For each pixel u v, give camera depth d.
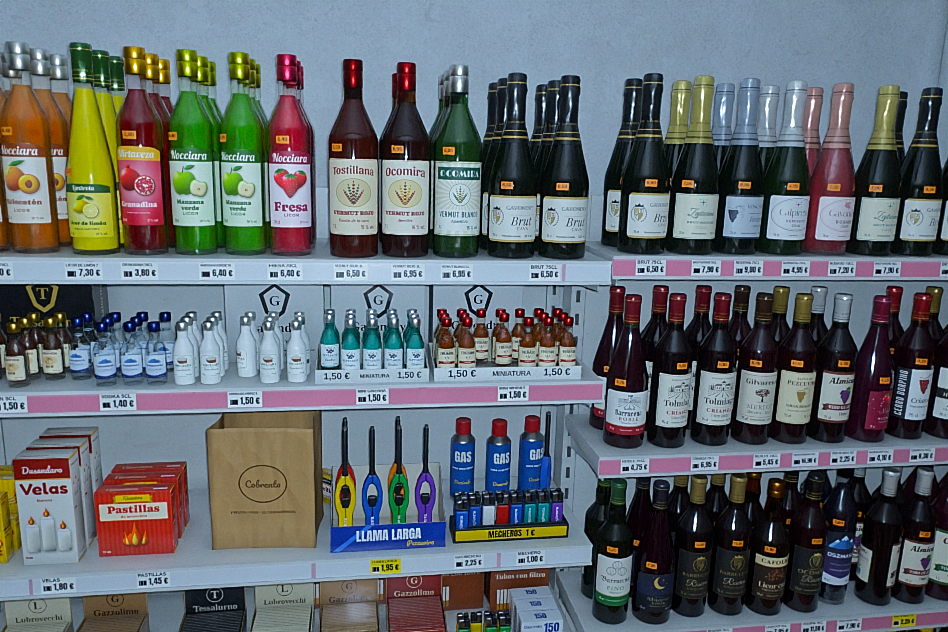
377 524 1.392
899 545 1.565
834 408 1.466
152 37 1.473
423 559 1.371
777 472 1.726
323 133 1.563
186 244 1.222
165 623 1.542
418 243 1.277
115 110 1.259
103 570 1.286
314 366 1.385
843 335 1.450
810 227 1.408
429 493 1.507
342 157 1.216
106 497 1.305
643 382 1.402
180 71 1.180
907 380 1.495
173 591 1.647
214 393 1.244
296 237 1.245
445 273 1.261
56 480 1.269
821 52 1.694
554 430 1.793
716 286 1.601
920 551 1.572
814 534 1.519
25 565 1.292
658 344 1.418
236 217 1.224
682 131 1.411
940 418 1.522
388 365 1.306
